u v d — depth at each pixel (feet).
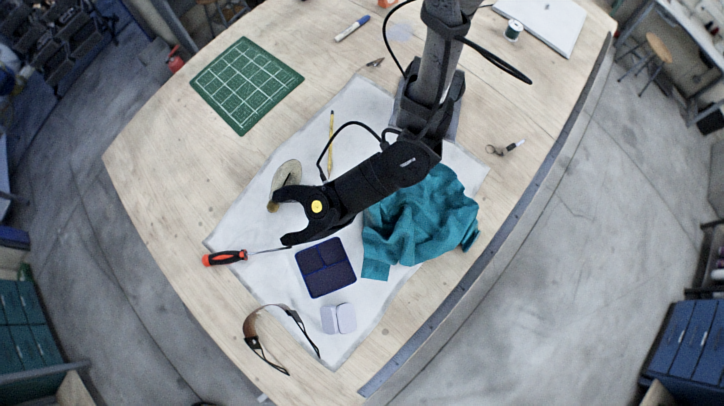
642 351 3.971
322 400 1.644
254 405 4.101
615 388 3.818
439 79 0.985
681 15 3.680
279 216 1.981
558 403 3.894
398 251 1.818
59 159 5.601
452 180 1.899
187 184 2.066
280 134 2.152
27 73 7.082
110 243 4.908
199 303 1.823
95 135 5.705
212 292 1.846
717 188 4.486
